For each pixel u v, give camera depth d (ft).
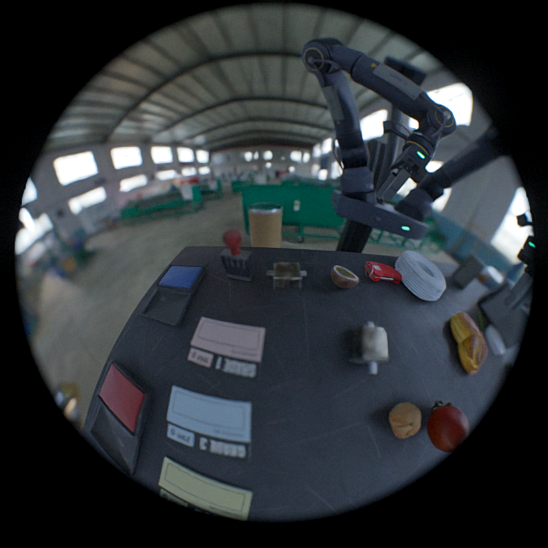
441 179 0.536
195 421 0.196
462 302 0.444
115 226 11.184
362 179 1.042
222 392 0.316
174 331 0.485
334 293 0.719
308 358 0.442
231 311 0.620
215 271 0.853
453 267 0.916
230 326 0.546
